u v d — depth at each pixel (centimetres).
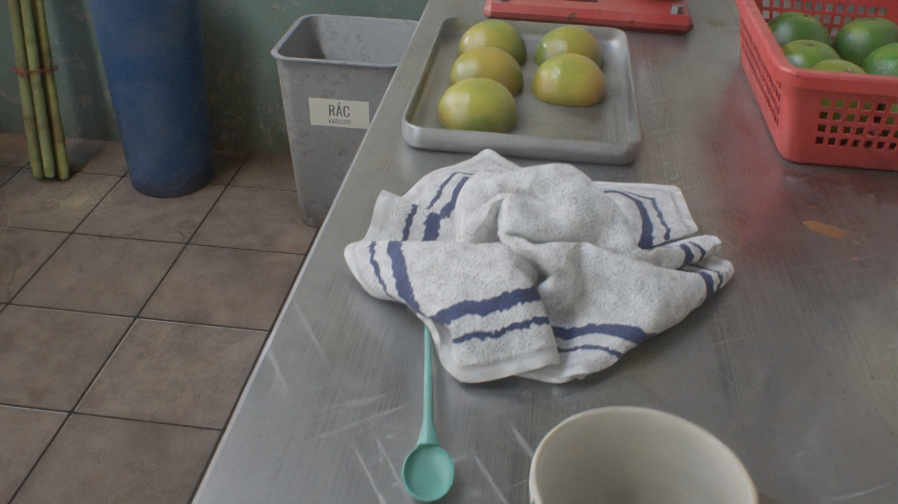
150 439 160.6
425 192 66.4
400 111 80.4
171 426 163.6
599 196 54.6
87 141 260.6
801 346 53.4
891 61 78.3
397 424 46.8
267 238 218.9
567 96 81.0
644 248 59.9
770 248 62.7
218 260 210.1
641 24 99.7
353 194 67.3
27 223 221.4
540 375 49.7
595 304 53.7
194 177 234.4
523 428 46.9
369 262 55.1
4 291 197.0
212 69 244.5
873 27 84.5
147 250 212.8
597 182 69.0
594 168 72.1
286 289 200.9
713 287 56.0
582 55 87.4
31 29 219.8
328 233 62.5
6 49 248.6
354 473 43.8
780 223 65.7
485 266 50.8
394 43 222.9
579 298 54.2
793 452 45.9
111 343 183.1
